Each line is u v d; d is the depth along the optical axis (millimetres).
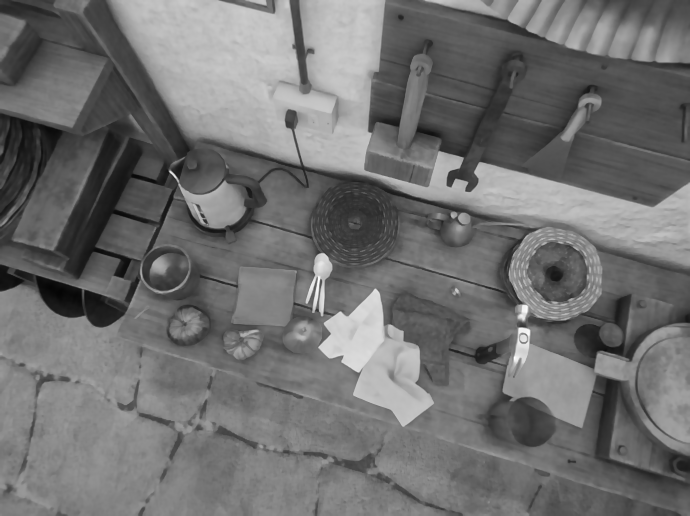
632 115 857
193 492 1965
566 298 1262
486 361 1260
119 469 1989
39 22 1092
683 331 1240
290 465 1993
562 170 982
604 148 958
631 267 1373
